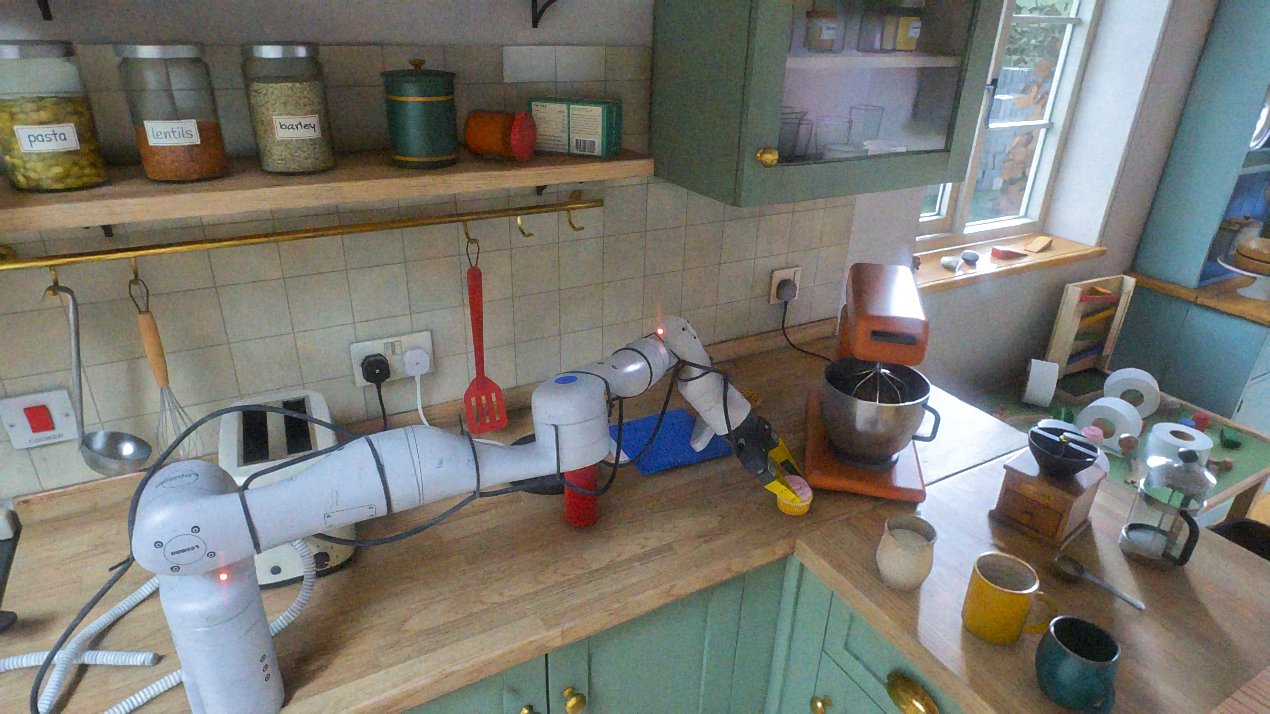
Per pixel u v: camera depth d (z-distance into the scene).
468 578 1.108
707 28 1.251
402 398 1.432
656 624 1.177
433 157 1.103
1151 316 2.600
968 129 1.477
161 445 1.246
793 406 1.617
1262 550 2.168
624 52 1.384
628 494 1.309
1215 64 2.327
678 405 1.605
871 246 1.943
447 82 1.083
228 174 1.037
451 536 1.193
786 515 1.269
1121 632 1.051
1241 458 2.141
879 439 1.287
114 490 1.231
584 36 1.348
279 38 1.118
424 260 1.348
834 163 1.335
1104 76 2.372
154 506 0.723
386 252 1.308
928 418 1.587
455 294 1.404
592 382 0.902
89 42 1.012
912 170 1.443
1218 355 2.443
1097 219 2.474
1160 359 2.601
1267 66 2.216
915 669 1.077
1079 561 1.186
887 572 1.104
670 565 1.147
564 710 1.146
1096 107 2.411
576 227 1.476
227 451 1.055
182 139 0.955
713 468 1.391
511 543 1.182
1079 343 2.494
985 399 2.419
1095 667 0.888
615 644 1.158
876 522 1.260
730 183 1.276
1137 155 2.404
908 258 2.039
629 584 1.107
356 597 1.066
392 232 1.300
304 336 1.294
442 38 1.231
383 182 1.043
